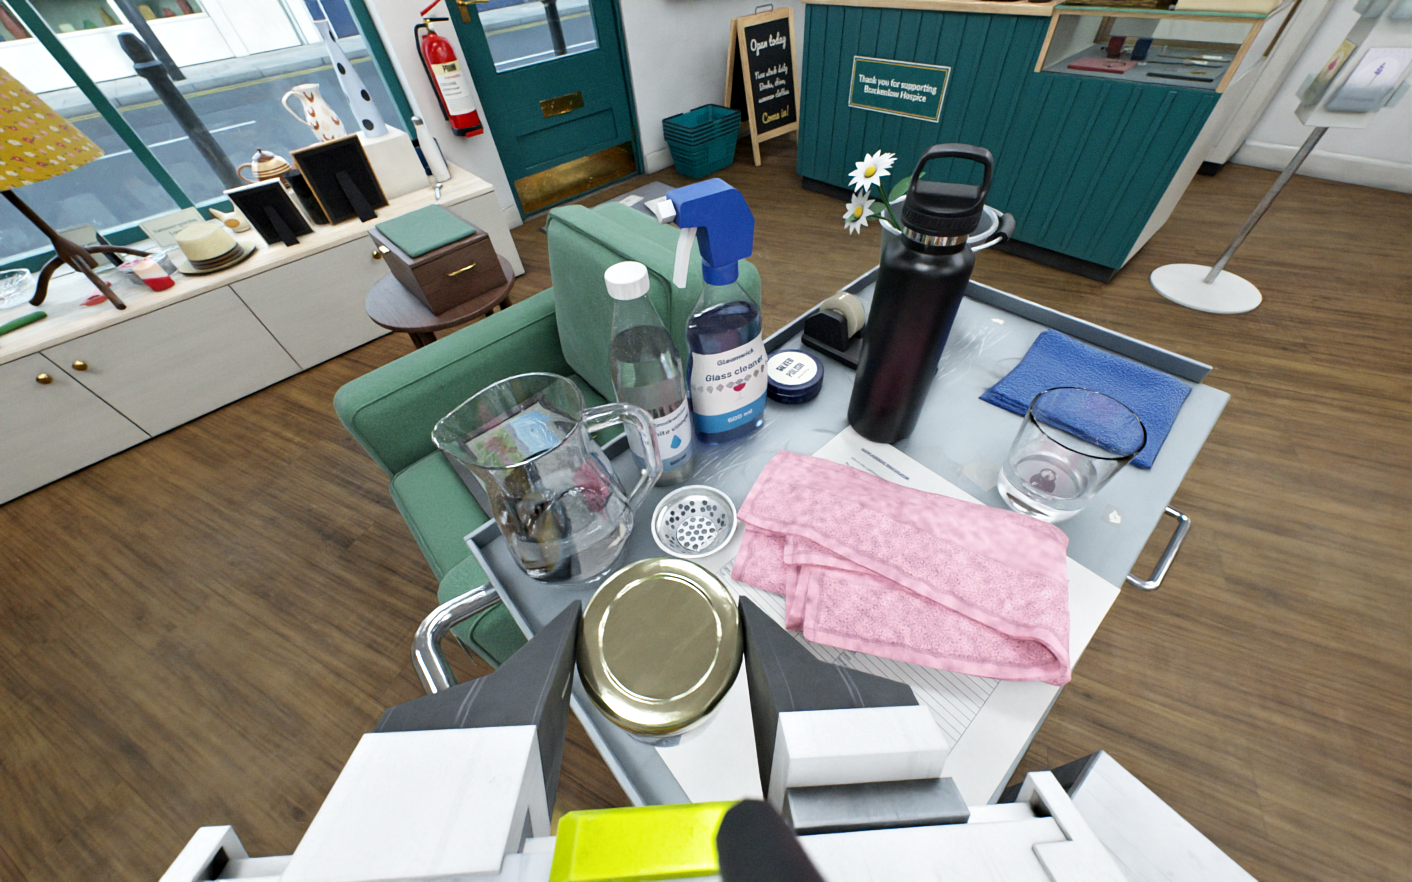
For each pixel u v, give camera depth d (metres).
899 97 2.359
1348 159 2.606
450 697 0.121
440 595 0.749
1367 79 1.501
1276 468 1.473
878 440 0.518
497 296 1.382
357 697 1.216
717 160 3.359
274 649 1.315
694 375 0.475
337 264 2.037
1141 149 1.830
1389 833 0.920
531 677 0.130
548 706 0.124
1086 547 0.432
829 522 0.429
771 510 0.458
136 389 1.818
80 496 1.746
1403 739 1.013
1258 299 2.003
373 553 1.497
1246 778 0.989
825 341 0.623
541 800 0.118
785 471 0.491
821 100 2.668
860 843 0.103
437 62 2.264
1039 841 0.104
